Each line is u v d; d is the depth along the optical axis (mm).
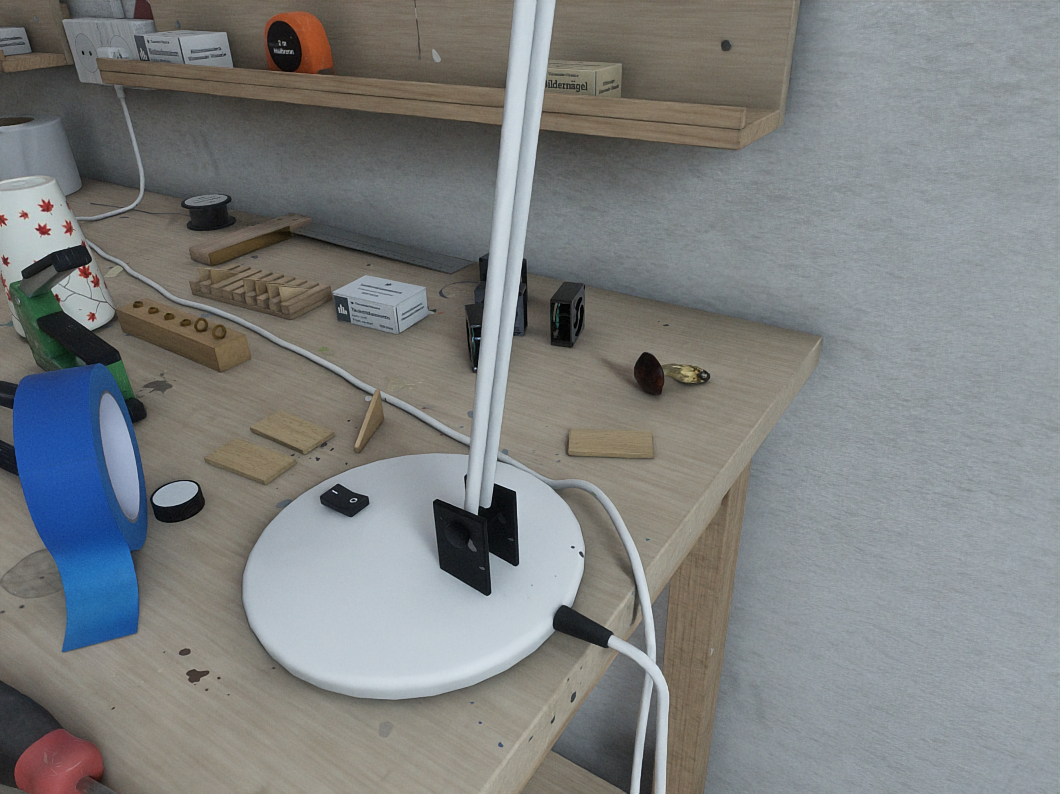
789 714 949
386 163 920
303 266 894
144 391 644
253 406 618
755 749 1010
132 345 721
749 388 624
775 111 613
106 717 367
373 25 804
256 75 803
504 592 404
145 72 903
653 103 582
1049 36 532
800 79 631
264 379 657
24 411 404
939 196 612
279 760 345
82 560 425
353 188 968
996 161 581
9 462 539
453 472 498
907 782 893
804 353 675
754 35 607
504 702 369
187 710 369
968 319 640
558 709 380
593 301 785
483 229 882
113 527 418
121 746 353
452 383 643
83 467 402
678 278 772
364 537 436
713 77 638
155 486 527
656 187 742
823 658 881
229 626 415
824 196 660
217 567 455
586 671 400
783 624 892
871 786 926
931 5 561
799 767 980
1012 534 698
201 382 655
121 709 370
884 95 603
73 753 324
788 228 689
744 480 764
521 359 678
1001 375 645
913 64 583
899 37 581
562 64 661
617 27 664
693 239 744
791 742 968
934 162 604
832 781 958
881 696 859
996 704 783
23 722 334
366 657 371
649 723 1110
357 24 815
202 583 444
